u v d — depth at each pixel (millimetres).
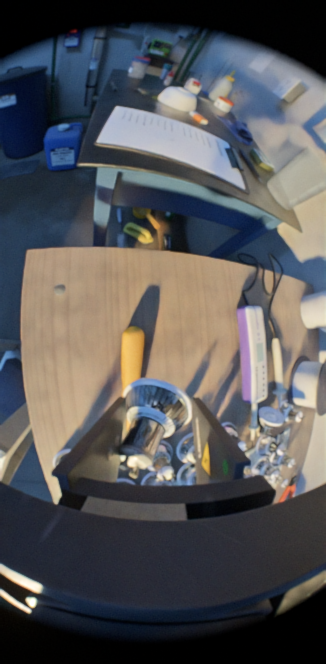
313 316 290
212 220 453
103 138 195
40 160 951
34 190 945
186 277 240
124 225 893
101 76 458
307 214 317
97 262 209
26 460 844
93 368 201
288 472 303
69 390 191
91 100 667
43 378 184
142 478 206
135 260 222
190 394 231
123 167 207
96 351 203
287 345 297
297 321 313
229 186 262
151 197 363
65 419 187
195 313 240
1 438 189
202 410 82
